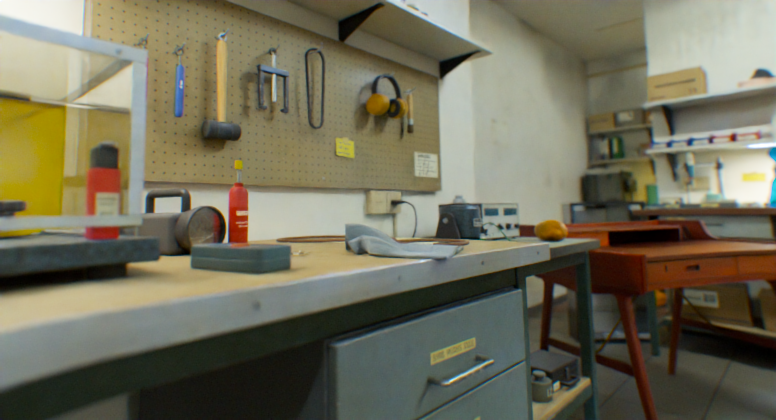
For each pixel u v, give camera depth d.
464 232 1.401
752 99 3.109
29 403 0.366
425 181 1.901
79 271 0.632
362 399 0.593
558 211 4.597
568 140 4.952
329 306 0.528
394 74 1.804
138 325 0.377
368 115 1.673
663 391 2.267
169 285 0.486
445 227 1.412
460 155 2.166
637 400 2.160
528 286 3.974
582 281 1.637
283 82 1.368
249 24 1.330
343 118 1.577
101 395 0.396
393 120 1.777
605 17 4.277
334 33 1.614
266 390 0.660
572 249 1.461
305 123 1.451
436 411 0.706
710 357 2.785
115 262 0.535
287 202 1.407
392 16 1.595
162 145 1.119
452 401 0.740
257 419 0.671
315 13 1.556
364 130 1.651
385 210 1.695
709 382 2.407
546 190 4.423
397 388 0.643
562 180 4.739
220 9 1.265
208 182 1.198
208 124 1.160
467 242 0.952
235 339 0.490
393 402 0.635
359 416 0.586
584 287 1.631
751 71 3.123
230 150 1.252
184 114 1.166
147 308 0.383
